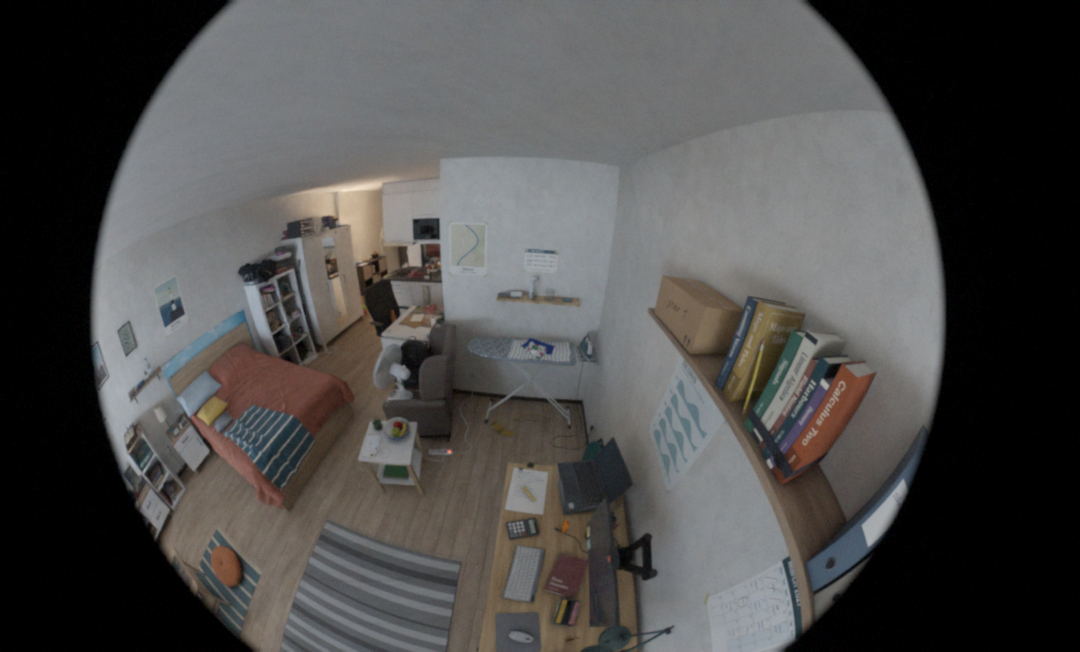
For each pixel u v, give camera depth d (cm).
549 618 60.3
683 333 70.1
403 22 23.9
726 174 64.1
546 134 121.0
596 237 222.0
